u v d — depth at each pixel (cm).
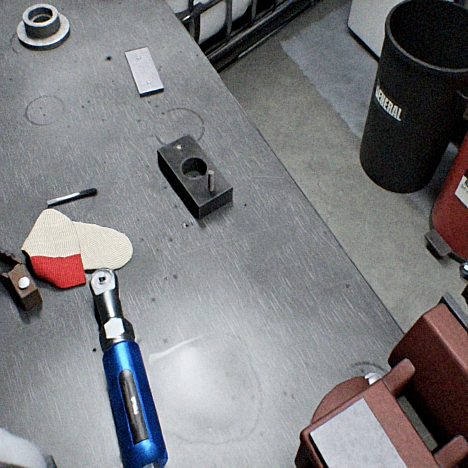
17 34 92.0
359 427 45.3
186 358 60.0
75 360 59.4
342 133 215.2
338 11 263.4
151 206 72.0
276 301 64.5
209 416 56.5
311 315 63.6
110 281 61.7
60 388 57.6
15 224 69.5
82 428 55.3
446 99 165.8
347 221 190.1
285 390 58.4
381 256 182.2
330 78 234.3
